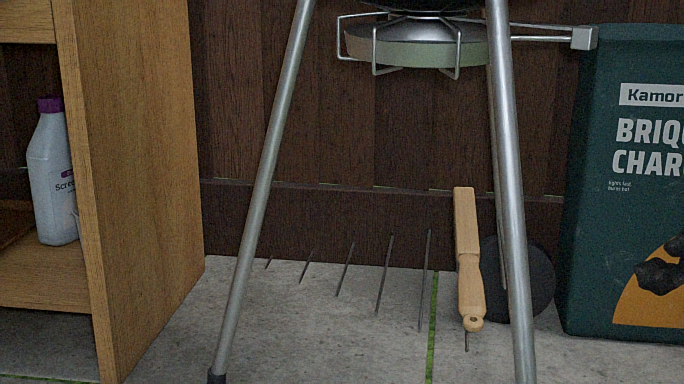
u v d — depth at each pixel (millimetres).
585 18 1199
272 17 1278
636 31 1050
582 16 1200
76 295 1018
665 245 1077
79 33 860
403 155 1323
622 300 1117
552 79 1232
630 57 1007
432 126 1304
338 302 1261
